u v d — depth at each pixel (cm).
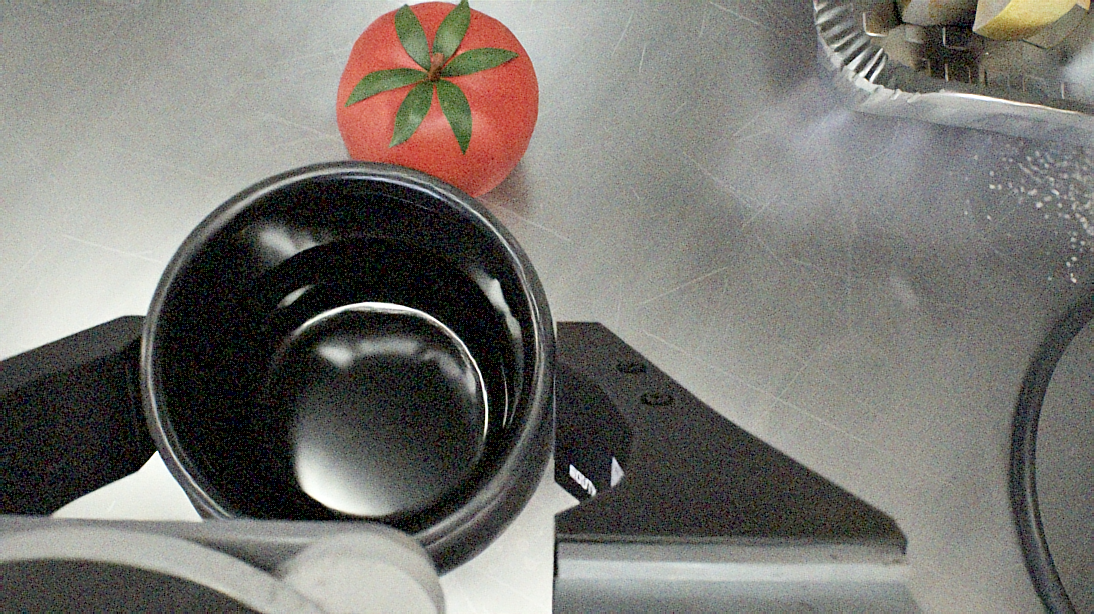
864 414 27.1
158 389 15.9
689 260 27.7
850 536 10.3
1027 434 26.8
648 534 10.3
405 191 17.8
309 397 24.2
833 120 29.8
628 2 30.0
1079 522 27.0
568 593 9.7
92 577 6.9
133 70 27.1
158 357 16.1
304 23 28.3
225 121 27.1
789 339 27.4
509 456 16.3
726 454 12.3
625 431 13.4
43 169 25.9
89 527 7.6
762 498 11.1
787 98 29.8
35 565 7.1
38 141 26.2
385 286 24.9
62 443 15.3
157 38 27.5
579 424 15.4
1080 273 29.4
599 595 9.6
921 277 28.6
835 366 27.4
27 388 14.5
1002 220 29.6
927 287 28.5
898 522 26.3
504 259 17.5
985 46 31.3
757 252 28.1
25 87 26.6
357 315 24.9
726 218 28.3
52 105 26.5
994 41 31.4
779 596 9.6
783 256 28.2
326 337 24.7
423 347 24.9
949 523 26.4
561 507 25.2
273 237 18.8
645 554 10.1
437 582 8.1
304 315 24.6
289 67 27.8
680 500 11.1
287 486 23.4
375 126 23.5
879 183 29.3
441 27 23.7
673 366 26.7
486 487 16.1
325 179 17.5
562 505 25.2
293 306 23.7
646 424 13.2
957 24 31.3
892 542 10.2
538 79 28.8
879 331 27.9
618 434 13.8
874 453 26.8
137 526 8.3
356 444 24.0
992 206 29.7
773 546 10.2
